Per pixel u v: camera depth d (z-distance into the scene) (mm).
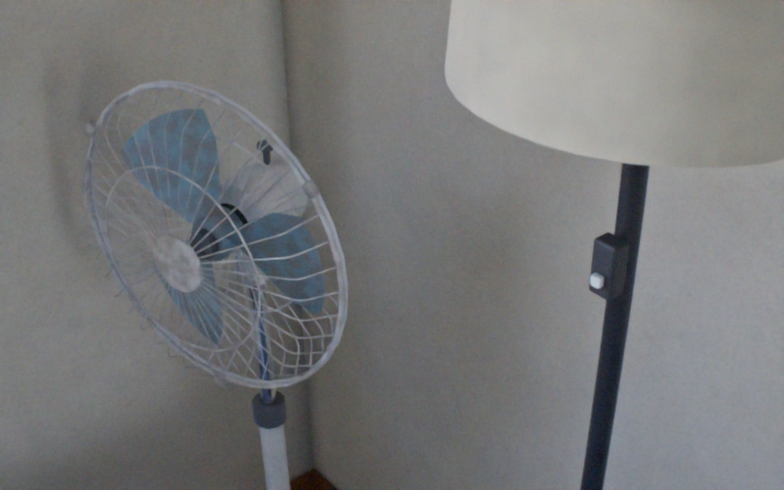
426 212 1398
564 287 1215
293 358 1859
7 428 1499
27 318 1448
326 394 1861
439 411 1552
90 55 1348
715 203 981
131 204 1492
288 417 1916
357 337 1686
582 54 564
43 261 1429
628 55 552
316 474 2009
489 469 1492
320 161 1587
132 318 1578
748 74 549
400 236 1473
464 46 644
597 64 562
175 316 1635
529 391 1344
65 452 1593
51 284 1453
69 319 1499
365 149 1469
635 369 1159
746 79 550
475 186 1289
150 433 1700
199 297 1143
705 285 1028
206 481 1839
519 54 593
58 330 1493
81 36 1327
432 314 1475
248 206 1186
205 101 1505
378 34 1346
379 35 1345
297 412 1927
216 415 1787
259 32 1518
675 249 1046
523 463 1414
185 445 1766
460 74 655
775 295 956
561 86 580
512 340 1337
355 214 1555
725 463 1087
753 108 559
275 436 1410
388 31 1325
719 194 973
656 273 1081
